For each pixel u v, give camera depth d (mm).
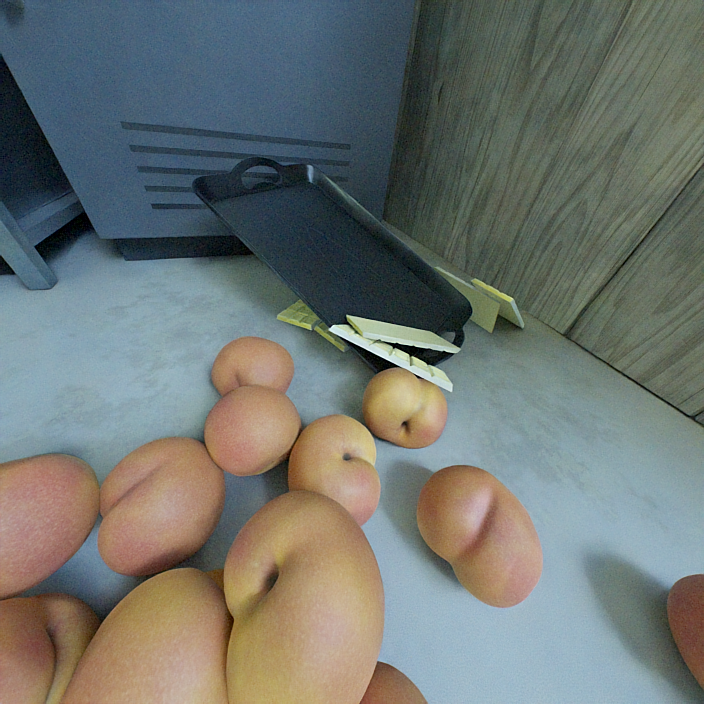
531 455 295
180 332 402
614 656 181
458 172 656
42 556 142
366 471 196
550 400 364
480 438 306
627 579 215
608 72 377
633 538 239
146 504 163
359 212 525
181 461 188
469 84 587
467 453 290
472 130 600
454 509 184
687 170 327
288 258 407
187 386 325
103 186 445
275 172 525
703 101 308
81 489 161
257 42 409
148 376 331
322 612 102
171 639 113
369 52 465
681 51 316
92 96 382
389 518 233
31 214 488
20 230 416
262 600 114
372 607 114
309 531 127
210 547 206
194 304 464
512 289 574
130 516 159
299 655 95
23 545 136
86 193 443
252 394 217
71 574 187
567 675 172
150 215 494
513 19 481
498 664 173
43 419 275
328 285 407
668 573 221
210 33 386
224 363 269
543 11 437
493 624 188
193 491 180
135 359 351
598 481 279
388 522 231
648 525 249
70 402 293
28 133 519
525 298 550
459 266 706
